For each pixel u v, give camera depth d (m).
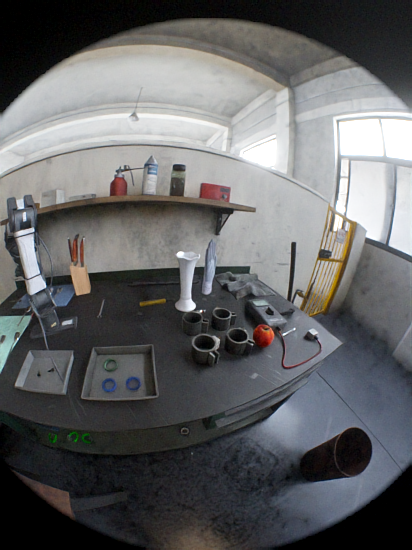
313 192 0.986
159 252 0.838
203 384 0.325
